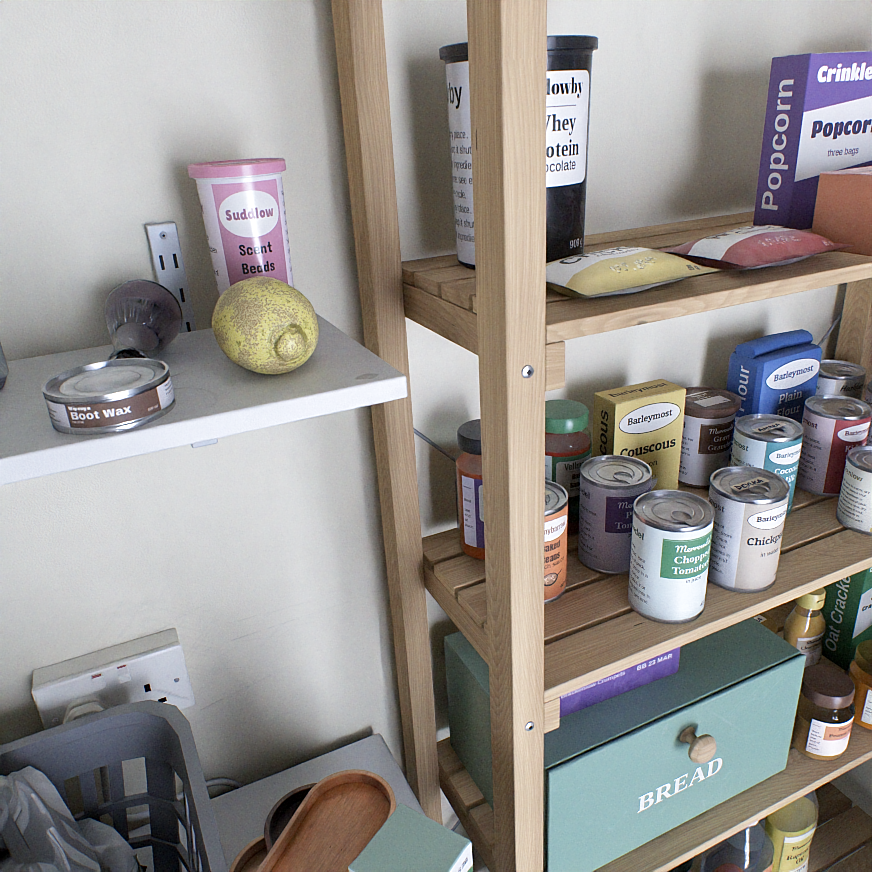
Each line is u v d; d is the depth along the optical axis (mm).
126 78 631
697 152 912
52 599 759
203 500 792
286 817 850
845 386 1017
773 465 860
